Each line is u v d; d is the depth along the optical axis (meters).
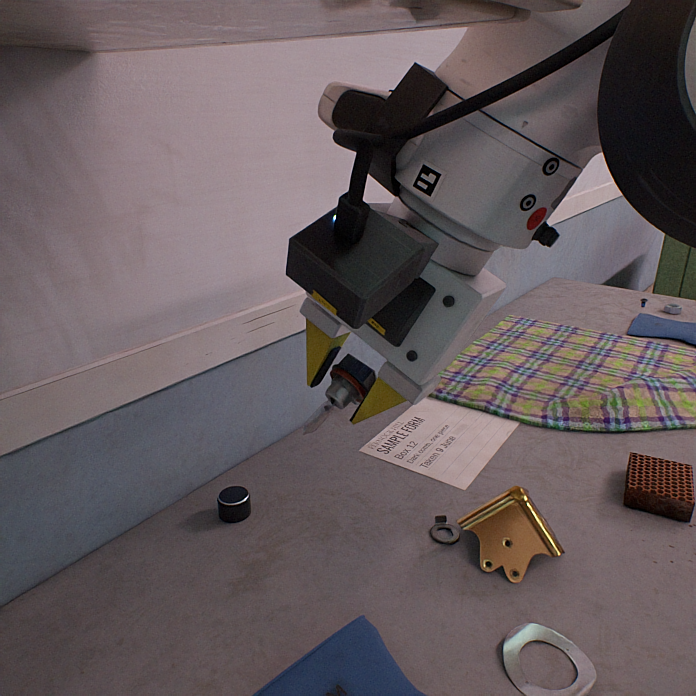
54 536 0.401
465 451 0.539
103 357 0.395
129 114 0.371
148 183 0.392
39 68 0.326
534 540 0.395
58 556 0.407
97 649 0.349
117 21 0.200
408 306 0.299
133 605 0.378
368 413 0.363
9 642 0.355
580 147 0.267
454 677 0.331
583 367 0.699
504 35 0.253
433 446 0.546
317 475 0.505
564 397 0.627
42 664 0.341
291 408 0.568
